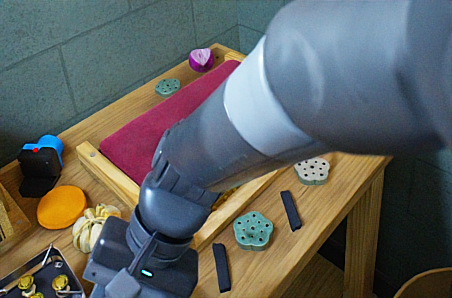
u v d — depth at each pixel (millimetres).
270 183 867
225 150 306
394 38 159
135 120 977
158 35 1231
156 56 1245
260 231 761
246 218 785
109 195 880
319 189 847
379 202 1071
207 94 1030
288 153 257
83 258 763
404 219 1252
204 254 749
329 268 1298
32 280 655
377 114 171
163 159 438
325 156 921
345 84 180
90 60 1093
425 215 1194
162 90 1153
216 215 795
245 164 301
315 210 806
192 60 1210
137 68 1206
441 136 145
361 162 898
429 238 1212
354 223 1085
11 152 1004
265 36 236
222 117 296
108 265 456
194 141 352
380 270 1397
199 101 1008
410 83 155
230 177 337
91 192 891
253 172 312
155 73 1258
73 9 1026
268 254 738
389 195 1260
